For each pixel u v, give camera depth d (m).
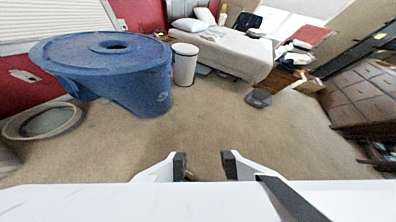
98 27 0.978
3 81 0.714
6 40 0.648
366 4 1.831
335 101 1.648
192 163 0.890
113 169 0.772
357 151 1.301
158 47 0.629
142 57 0.515
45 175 0.690
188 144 0.994
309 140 1.287
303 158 1.105
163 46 0.632
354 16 1.982
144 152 0.883
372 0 1.778
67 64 0.386
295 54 1.400
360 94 1.418
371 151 1.290
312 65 2.907
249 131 1.222
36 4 0.664
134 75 0.441
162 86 0.718
